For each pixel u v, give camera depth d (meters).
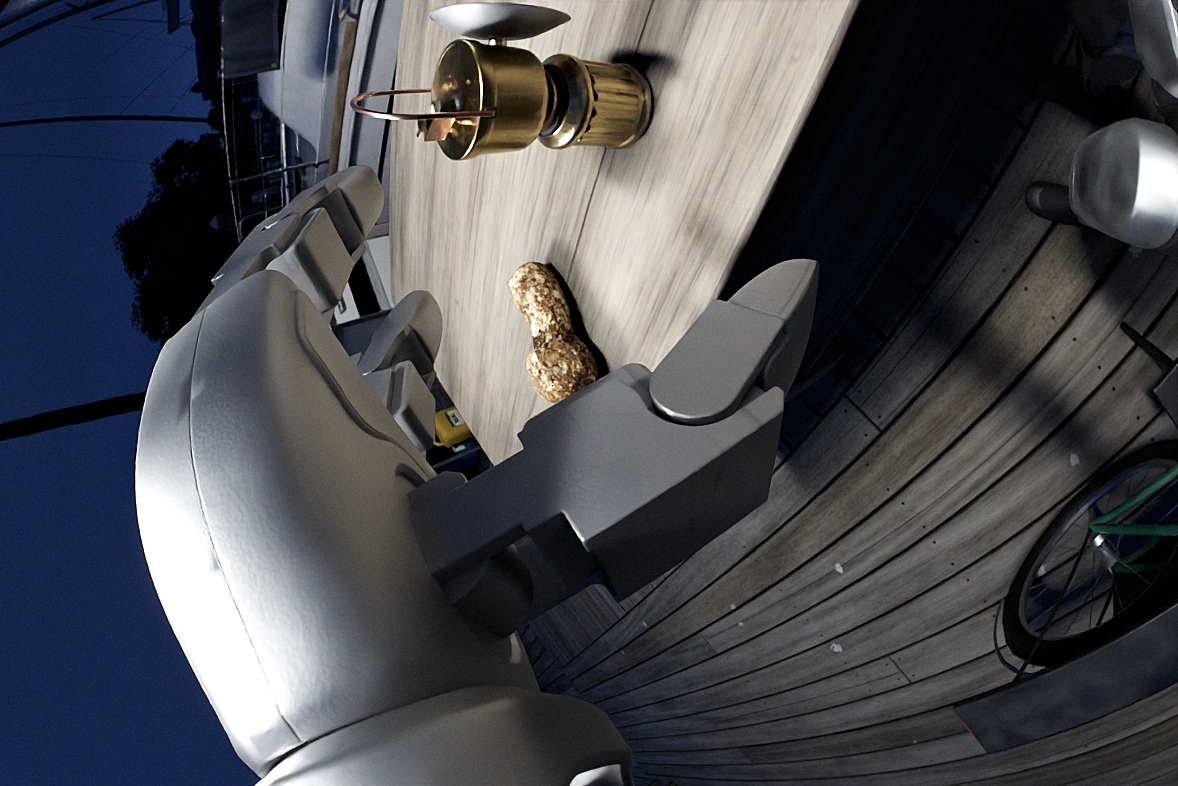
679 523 0.066
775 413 0.062
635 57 0.242
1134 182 0.137
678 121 0.241
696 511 0.067
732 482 0.067
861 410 1.059
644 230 0.294
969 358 0.791
